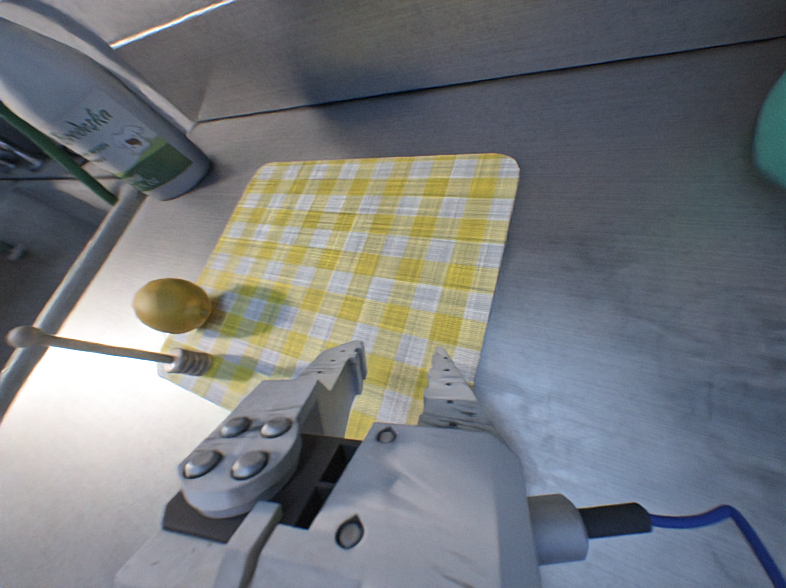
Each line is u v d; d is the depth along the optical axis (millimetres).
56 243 803
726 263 155
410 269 218
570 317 171
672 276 161
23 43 246
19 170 766
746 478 124
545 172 212
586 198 195
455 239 215
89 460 259
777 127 146
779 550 115
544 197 205
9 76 252
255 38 293
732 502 123
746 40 194
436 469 55
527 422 159
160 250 349
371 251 237
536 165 217
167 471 227
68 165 476
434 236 222
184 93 396
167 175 353
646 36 206
